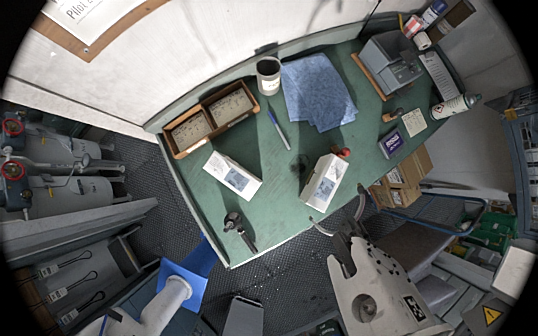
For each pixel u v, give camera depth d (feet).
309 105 1.347
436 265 3.621
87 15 0.272
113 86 0.700
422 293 2.407
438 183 2.827
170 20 0.584
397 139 1.390
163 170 4.419
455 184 2.347
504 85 0.814
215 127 1.416
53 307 1.161
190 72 1.039
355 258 0.365
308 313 4.258
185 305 1.542
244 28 0.905
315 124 1.440
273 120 1.408
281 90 1.452
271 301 4.275
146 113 1.123
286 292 4.292
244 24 0.870
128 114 0.988
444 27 1.057
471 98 0.879
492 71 0.895
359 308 0.279
